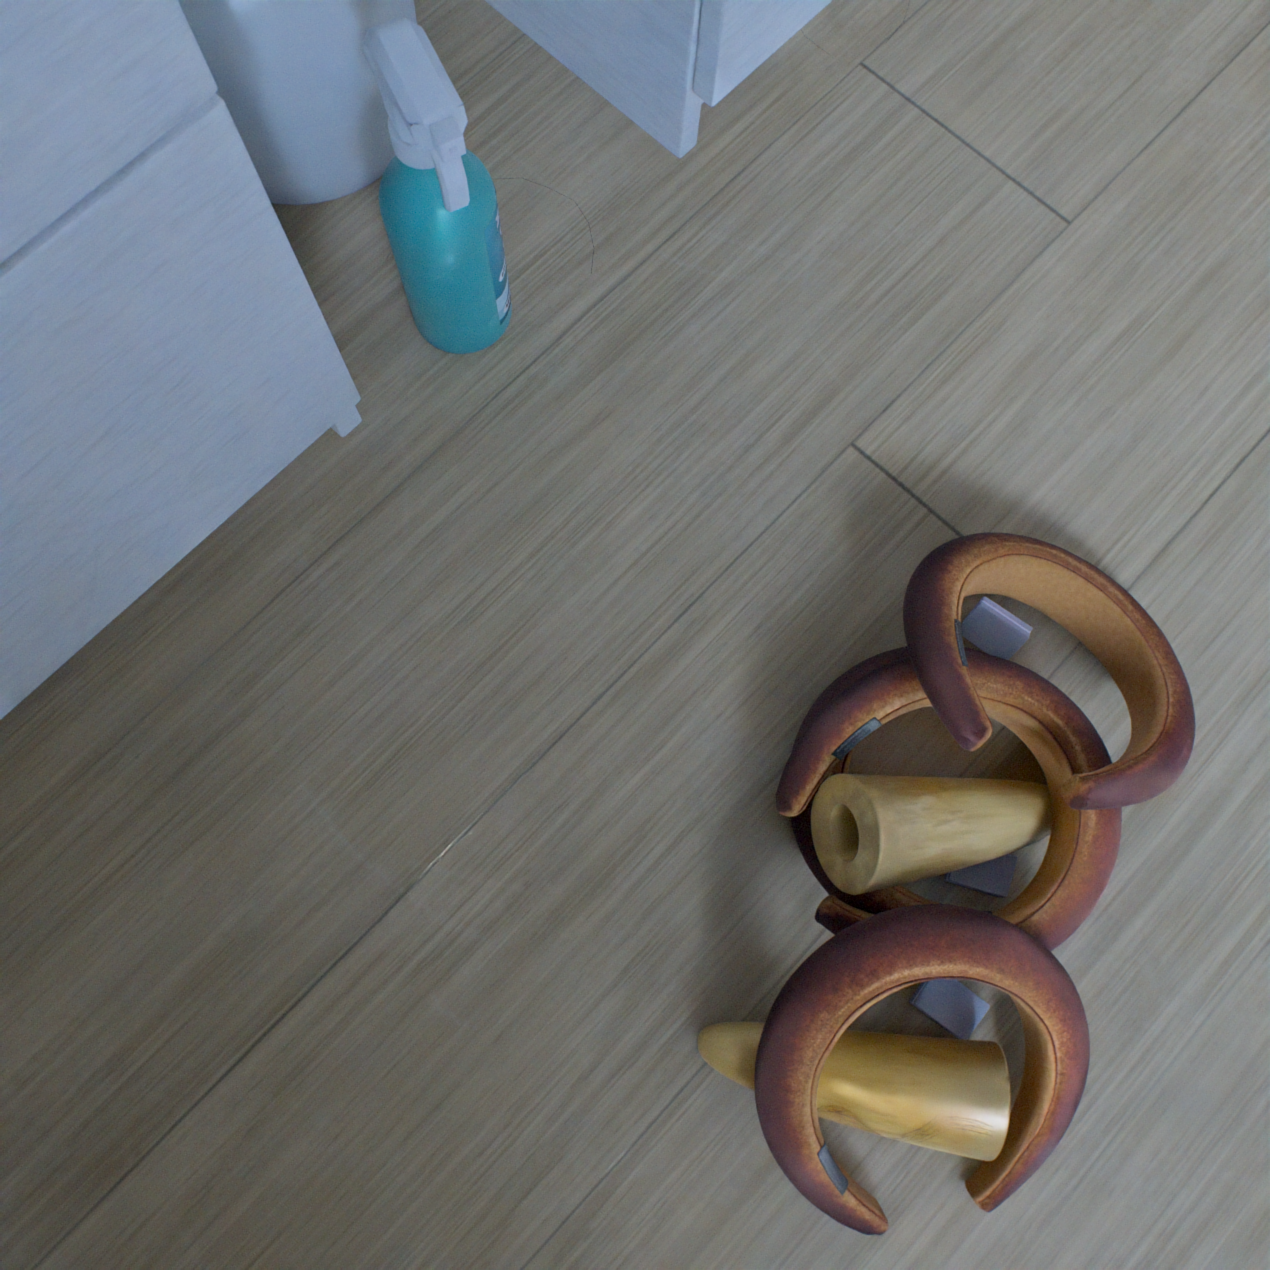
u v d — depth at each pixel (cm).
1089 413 71.7
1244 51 78.8
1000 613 65.8
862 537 69.5
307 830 64.8
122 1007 62.3
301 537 69.3
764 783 65.6
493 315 69.5
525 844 64.6
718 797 65.4
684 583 68.7
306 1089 61.2
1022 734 61.7
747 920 63.6
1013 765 66.0
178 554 61.8
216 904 63.7
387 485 70.2
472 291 65.7
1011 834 60.5
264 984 62.6
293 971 62.8
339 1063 61.6
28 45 34.0
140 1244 59.3
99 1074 61.4
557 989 62.6
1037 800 61.9
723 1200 60.0
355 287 73.7
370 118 69.9
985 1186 58.5
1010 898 64.0
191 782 65.4
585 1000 62.5
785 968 63.0
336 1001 62.4
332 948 63.1
